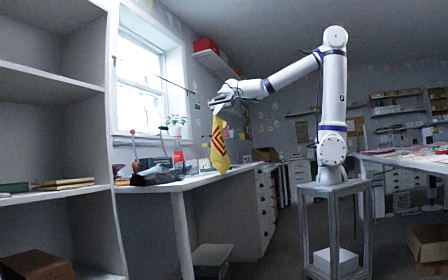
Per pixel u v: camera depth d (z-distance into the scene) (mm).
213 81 3075
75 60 965
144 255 1428
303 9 2318
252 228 1958
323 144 1144
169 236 1731
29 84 642
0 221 646
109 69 1340
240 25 2614
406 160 1098
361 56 3716
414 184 3227
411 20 2369
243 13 2363
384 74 3918
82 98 903
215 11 2280
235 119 3819
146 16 1733
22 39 785
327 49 1175
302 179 3861
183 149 2127
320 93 4366
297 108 4519
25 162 794
